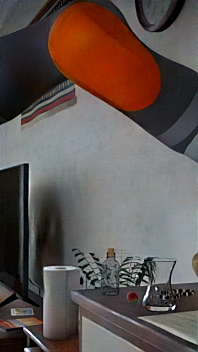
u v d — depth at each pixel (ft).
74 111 8.026
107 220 6.876
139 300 3.365
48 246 9.409
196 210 4.897
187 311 3.041
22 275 7.629
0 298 8.895
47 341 5.263
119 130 6.485
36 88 2.754
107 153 6.846
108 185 6.830
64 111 8.478
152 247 5.722
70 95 8.023
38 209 9.999
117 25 2.423
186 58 5.010
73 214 8.124
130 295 3.205
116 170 6.586
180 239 5.173
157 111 2.675
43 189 9.663
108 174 6.825
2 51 2.611
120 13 2.560
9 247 8.420
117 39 2.380
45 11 9.228
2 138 13.073
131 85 2.501
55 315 5.301
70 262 8.288
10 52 2.621
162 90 2.598
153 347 2.687
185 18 5.010
